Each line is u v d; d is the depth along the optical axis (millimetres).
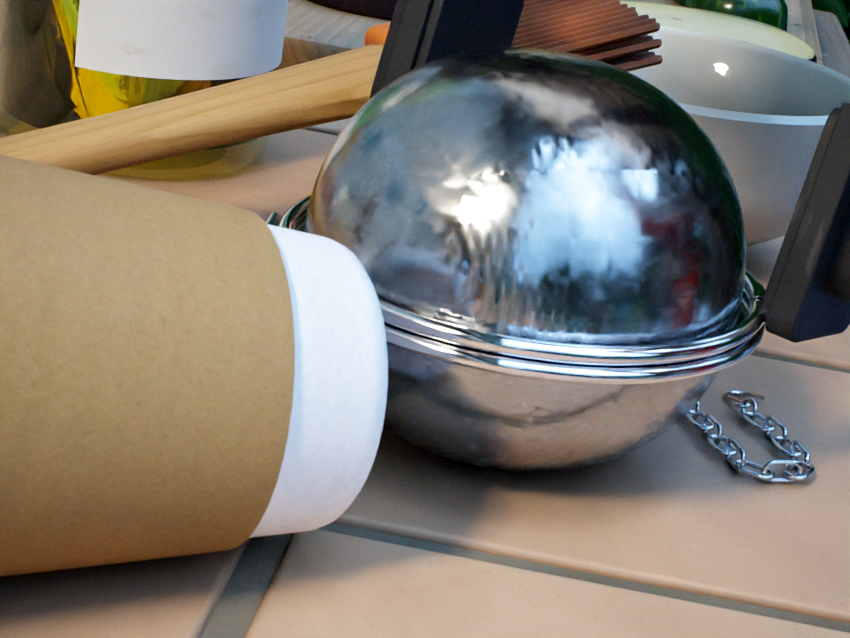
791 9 688
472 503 287
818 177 282
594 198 266
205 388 225
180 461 226
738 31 554
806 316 289
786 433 324
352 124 290
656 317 271
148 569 252
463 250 265
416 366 273
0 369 210
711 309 279
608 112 275
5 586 242
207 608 245
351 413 240
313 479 241
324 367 237
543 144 268
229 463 230
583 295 265
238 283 232
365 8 554
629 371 267
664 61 460
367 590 256
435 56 321
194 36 408
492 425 275
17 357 211
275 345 231
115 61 406
